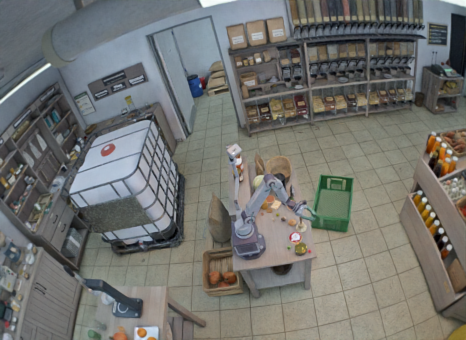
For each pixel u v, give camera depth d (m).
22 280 1.699
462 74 3.655
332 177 2.869
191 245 2.850
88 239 3.208
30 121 2.624
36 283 1.789
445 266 1.639
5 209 1.913
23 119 2.303
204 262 2.370
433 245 1.690
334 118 4.116
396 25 2.873
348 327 1.790
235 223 1.640
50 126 2.952
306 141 3.809
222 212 2.536
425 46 3.268
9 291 1.541
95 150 2.699
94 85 3.585
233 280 2.259
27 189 2.401
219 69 5.594
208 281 2.326
